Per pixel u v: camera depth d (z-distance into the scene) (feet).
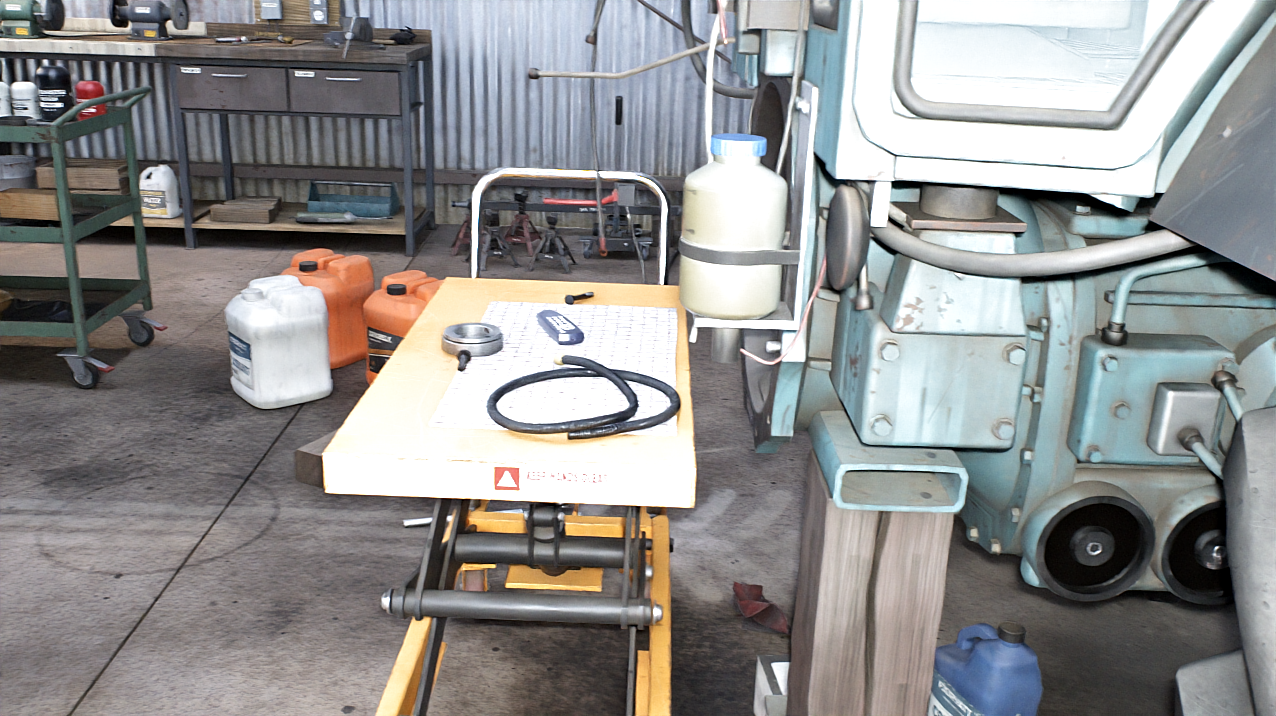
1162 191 3.461
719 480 10.939
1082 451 4.831
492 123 20.678
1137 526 5.039
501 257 18.919
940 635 8.482
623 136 20.750
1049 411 4.938
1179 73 3.103
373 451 5.028
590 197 21.139
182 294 16.318
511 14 20.095
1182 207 3.211
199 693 7.530
